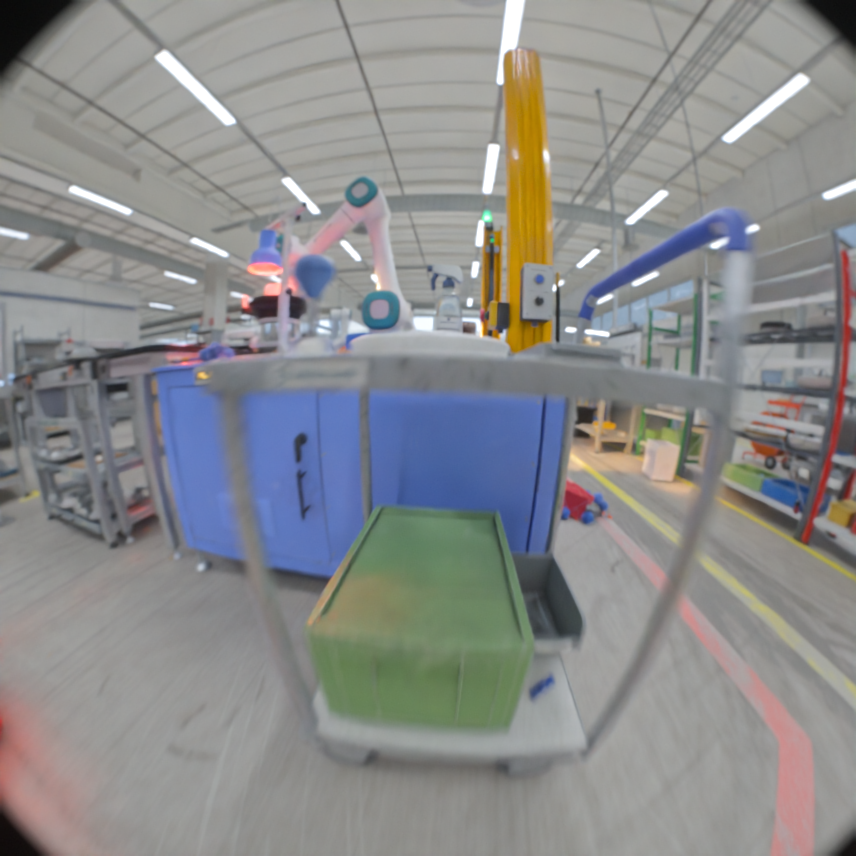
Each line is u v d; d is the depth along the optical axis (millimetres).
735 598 809
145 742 325
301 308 1175
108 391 1612
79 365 832
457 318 745
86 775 192
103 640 521
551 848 255
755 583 857
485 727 356
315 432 802
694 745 376
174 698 457
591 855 228
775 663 492
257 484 852
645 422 3062
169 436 842
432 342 352
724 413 203
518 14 1075
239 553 922
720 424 213
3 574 521
